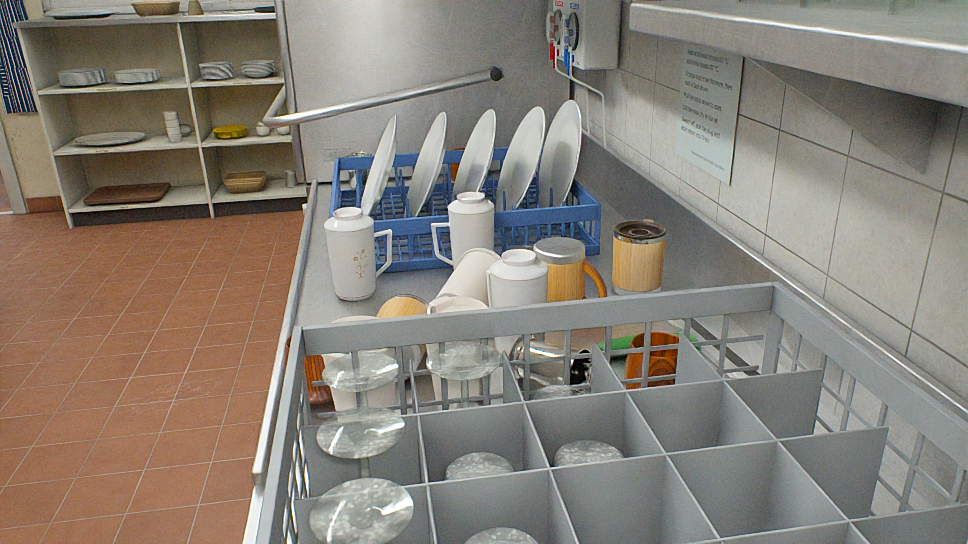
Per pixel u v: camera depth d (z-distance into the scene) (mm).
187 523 2034
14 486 2200
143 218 4508
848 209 850
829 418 880
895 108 694
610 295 1219
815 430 858
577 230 1496
